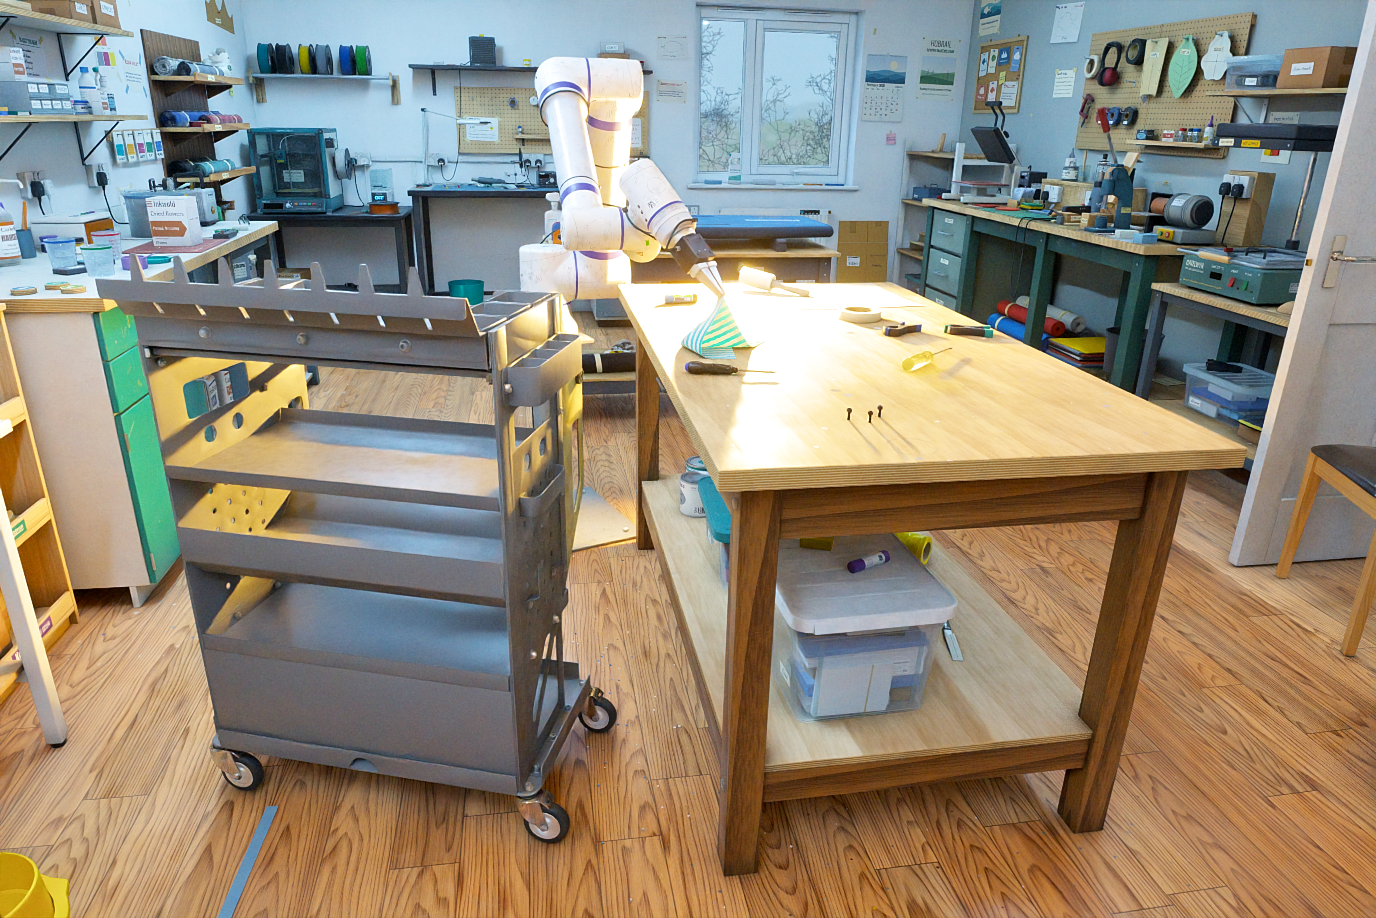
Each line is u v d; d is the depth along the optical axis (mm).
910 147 6589
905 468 1398
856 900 1675
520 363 1535
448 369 1475
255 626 1853
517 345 1538
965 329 2236
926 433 1528
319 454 1771
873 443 1475
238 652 1761
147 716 2135
